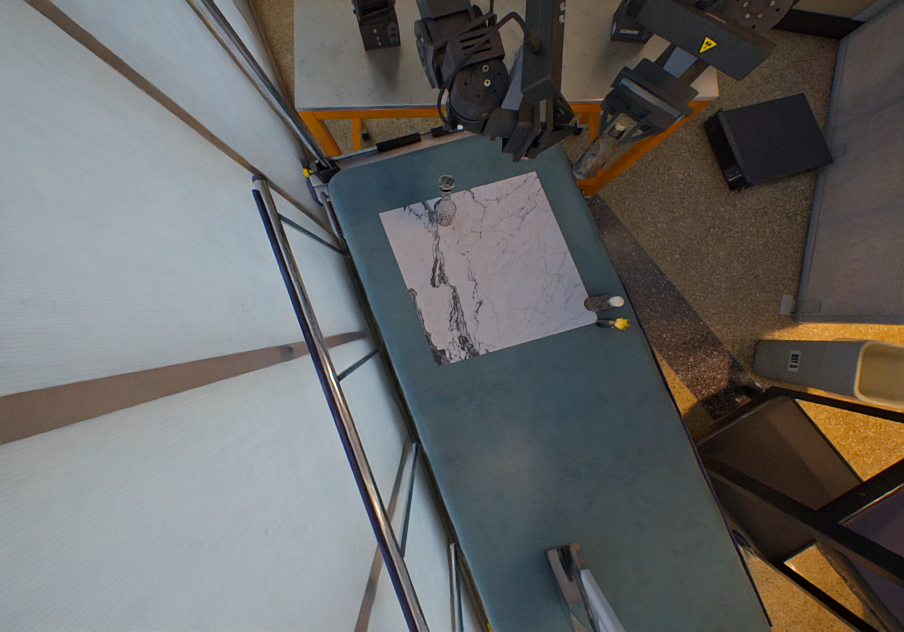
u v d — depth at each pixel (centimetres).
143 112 49.0
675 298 151.4
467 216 78.6
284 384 58.4
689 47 28.8
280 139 118.2
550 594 72.6
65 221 31.6
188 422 36.2
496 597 72.6
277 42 160.4
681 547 73.3
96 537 24.7
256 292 61.2
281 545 43.0
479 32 30.0
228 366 45.7
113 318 32.5
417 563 90.2
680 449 74.8
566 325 76.7
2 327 24.0
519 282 77.5
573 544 73.3
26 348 24.9
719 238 153.4
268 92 56.6
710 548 73.4
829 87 158.8
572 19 81.1
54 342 26.8
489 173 79.5
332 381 52.1
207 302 46.9
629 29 77.3
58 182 32.4
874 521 80.4
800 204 154.5
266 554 40.0
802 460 127.3
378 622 58.9
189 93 65.0
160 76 57.1
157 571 27.8
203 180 58.1
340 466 67.6
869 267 128.2
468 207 78.8
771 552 124.9
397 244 78.1
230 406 43.4
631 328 76.8
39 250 28.4
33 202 29.4
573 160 156.1
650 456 74.8
